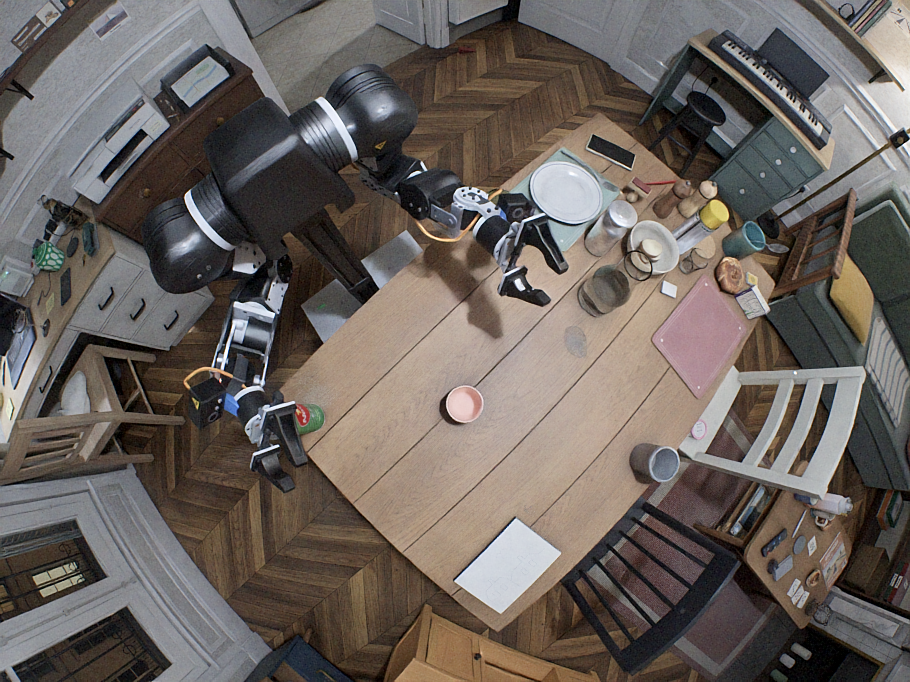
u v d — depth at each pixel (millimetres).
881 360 1019
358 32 1903
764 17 831
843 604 950
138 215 931
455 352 741
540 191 786
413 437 711
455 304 758
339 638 1263
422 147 1683
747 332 752
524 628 1283
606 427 714
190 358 1489
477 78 1787
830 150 970
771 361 1494
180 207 305
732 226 1630
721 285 753
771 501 1046
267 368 1483
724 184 1566
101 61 576
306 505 1381
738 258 758
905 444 964
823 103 915
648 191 734
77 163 632
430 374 733
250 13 1732
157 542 1197
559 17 1709
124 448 1397
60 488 858
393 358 738
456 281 767
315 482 1400
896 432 980
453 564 664
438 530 677
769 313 1448
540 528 678
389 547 1354
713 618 1248
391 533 675
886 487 1096
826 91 850
